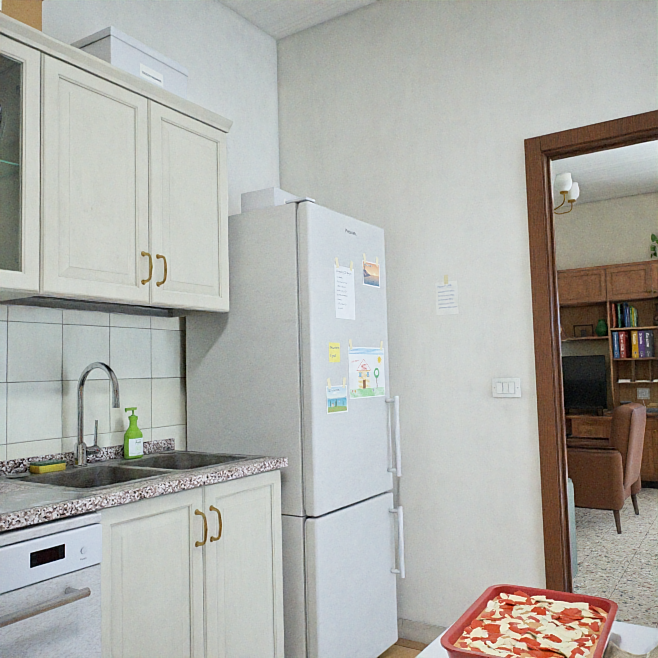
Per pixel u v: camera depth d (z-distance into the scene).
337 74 3.207
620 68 2.478
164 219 2.240
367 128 3.096
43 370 2.182
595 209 6.977
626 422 4.591
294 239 2.397
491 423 2.696
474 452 2.731
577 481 4.669
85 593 1.505
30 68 1.835
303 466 2.343
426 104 2.928
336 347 2.468
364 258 2.695
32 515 1.485
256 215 2.503
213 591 1.995
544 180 2.618
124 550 1.728
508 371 2.666
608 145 2.537
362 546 2.542
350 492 2.491
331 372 2.430
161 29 2.736
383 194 3.031
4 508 1.512
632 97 2.450
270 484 2.268
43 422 2.170
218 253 2.463
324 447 2.359
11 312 2.098
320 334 2.382
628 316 6.591
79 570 1.566
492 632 0.951
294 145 3.336
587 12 2.555
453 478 2.778
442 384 2.825
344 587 2.414
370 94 3.095
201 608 1.948
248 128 3.190
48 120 1.873
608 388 6.826
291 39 3.378
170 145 2.278
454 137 2.845
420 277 2.907
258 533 2.195
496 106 2.745
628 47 2.466
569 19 2.593
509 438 2.652
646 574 3.650
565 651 0.883
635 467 4.790
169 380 2.654
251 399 2.476
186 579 1.915
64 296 1.904
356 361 2.589
